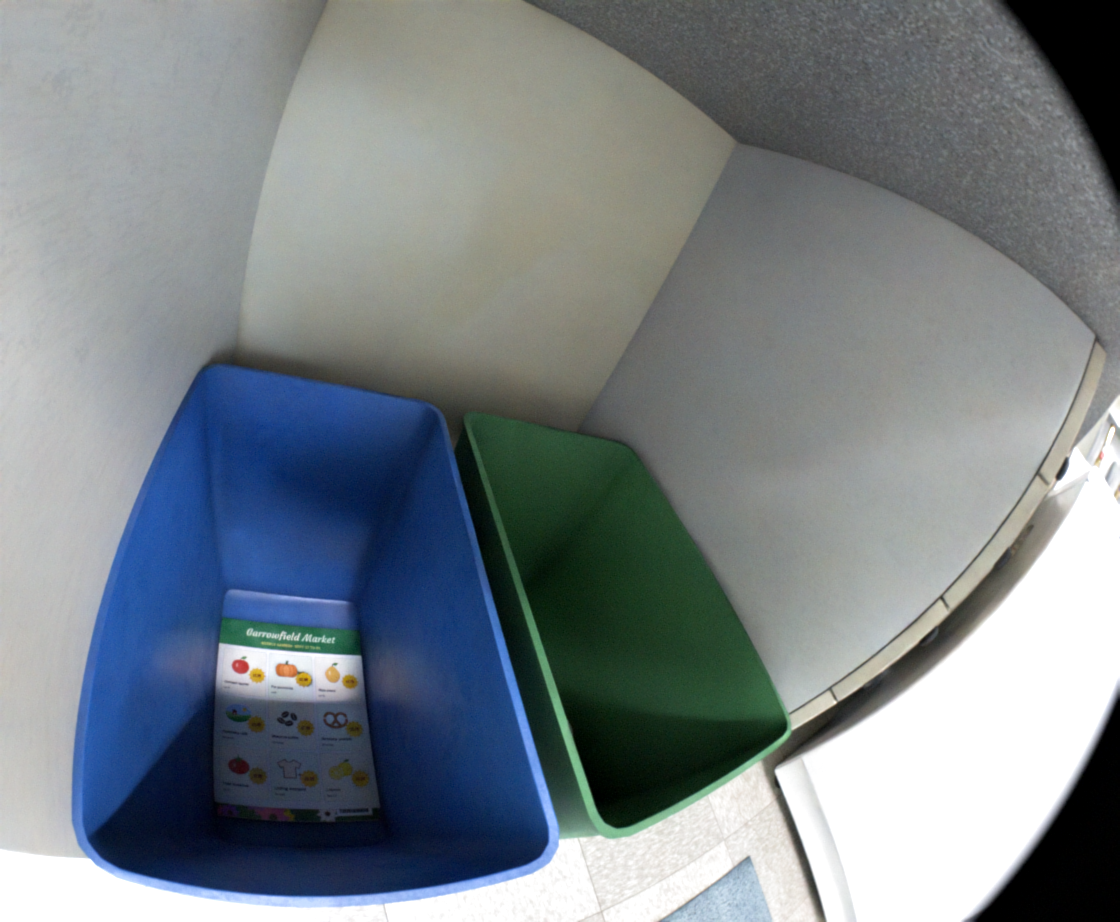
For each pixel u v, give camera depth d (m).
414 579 0.431
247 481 0.467
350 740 0.477
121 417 0.194
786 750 0.661
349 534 0.560
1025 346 0.130
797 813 0.478
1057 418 0.098
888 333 0.278
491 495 0.385
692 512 0.499
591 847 0.442
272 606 0.598
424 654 0.373
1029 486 0.127
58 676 0.109
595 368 0.682
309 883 0.134
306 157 0.395
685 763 0.359
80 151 0.081
